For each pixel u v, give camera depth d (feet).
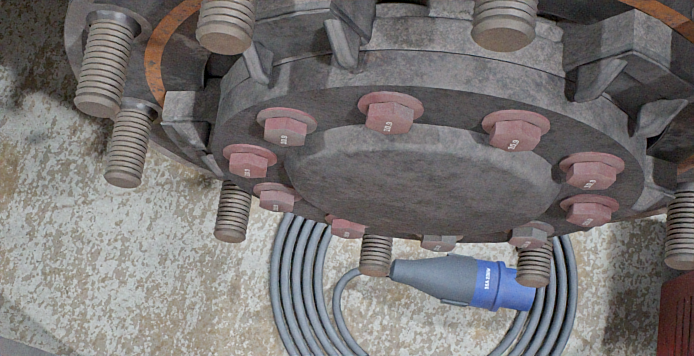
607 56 1.292
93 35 1.497
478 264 3.407
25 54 3.727
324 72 1.375
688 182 1.789
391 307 3.534
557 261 3.538
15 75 3.711
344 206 1.716
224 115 1.550
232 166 1.636
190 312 3.533
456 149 1.438
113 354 3.505
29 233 3.592
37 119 3.677
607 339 3.508
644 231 3.585
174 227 3.594
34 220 3.601
